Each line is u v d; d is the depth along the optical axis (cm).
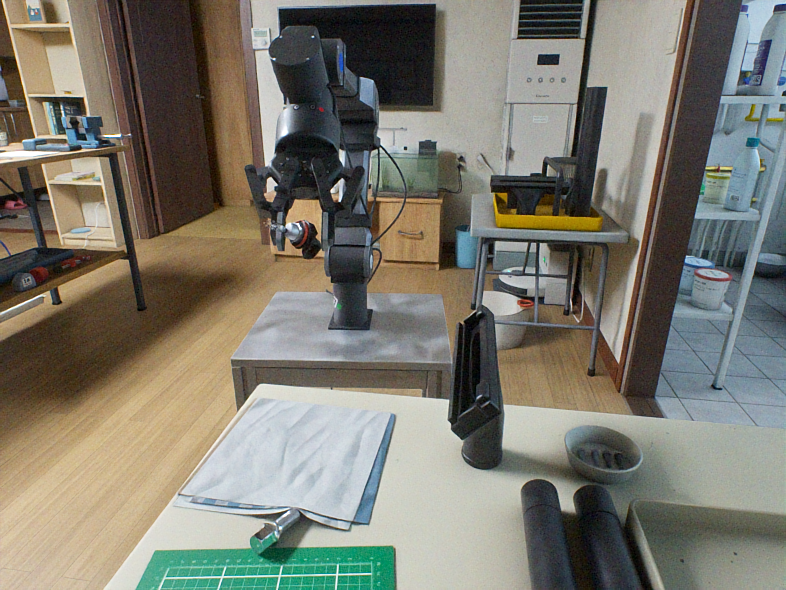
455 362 55.4
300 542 48.1
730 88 158.5
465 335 62.6
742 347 221.7
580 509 48.7
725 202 174.4
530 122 283.1
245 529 49.5
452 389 50.4
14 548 121.7
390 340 90.8
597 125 167.6
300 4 311.0
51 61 344.8
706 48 142.2
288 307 104.7
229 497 52.8
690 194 156.4
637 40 191.0
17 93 511.0
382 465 57.9
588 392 187.3
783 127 156.7
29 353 213.5
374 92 89.7
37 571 115.9
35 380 193.3
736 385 192.4
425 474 56.8
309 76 56.4
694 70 144.5
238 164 482.3
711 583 43.8
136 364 205.2
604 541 44.0
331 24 305.1
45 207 490.1
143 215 377.3
